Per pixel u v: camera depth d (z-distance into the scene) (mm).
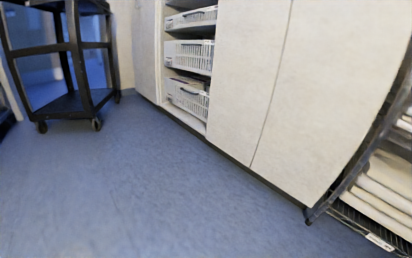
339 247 411
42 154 710
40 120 802
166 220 526
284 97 476
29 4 489
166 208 574
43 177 572
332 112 371
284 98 477
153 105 1557
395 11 181
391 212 307
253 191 688
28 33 1834
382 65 242
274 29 423
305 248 430
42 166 631
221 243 463
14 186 473
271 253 427
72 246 359
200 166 823
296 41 387
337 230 477
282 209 595
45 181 556
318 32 333
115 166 744
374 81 266
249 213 580
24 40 1832
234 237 485
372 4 211
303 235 478
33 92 1828
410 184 280
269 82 501
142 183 673
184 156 887
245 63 549
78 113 874
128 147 904
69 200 510
